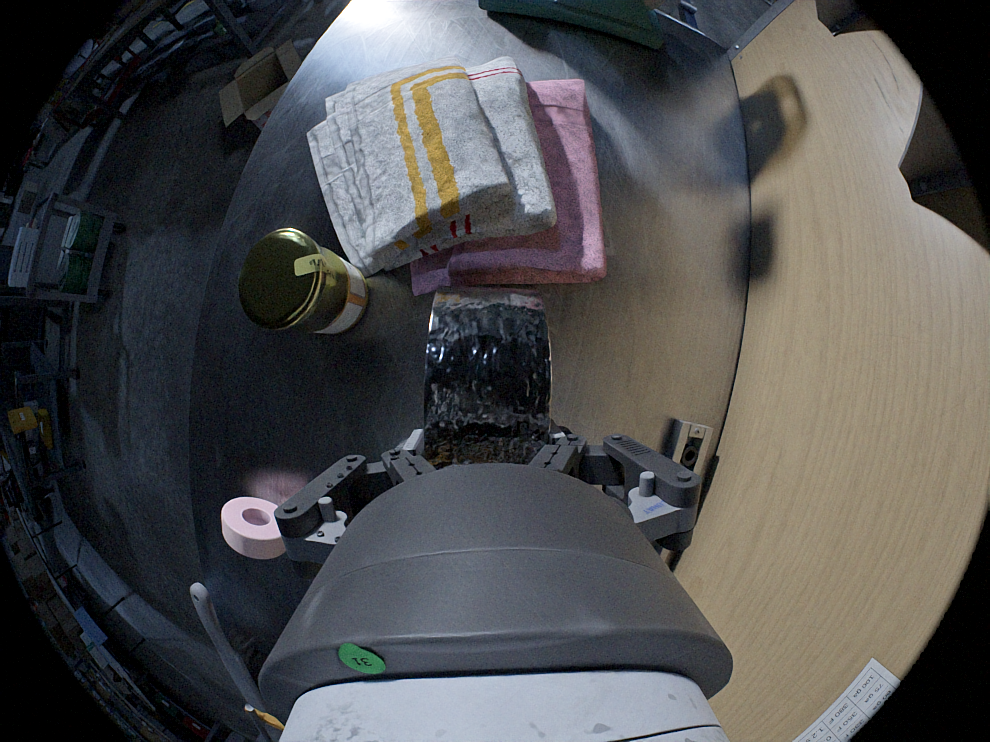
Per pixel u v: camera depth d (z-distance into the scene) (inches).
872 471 4.56
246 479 11.40
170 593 44.71
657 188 11.50
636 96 11.23
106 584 43.30
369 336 11.36
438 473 2.51
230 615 11.71
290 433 11.40
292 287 7.02
